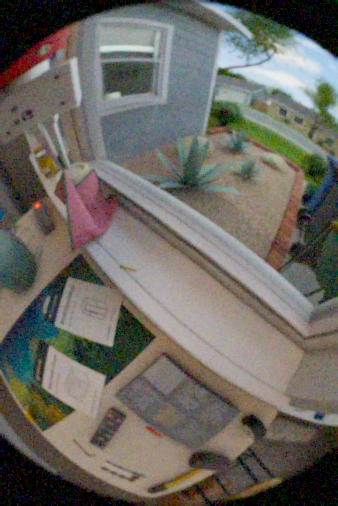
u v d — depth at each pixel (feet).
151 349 1.021
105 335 1.021
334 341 0.427
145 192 0.875
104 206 1.076
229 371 0.632
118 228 1.006
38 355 0.805
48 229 1.383
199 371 0.957
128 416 0.709
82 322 1.041
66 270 1.246
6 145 1.669
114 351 0.976
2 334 0.766
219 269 0.823
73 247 0.820
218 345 0.703
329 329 0.452
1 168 1.763
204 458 0.416
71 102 0.279
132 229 1.010
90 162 1.060
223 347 0.698
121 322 1.095
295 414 1.079
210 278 0.886
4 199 1.738
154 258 0.920
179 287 0.846
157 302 0.803
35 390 0.605
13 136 0.232
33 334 0.893
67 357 0.871
